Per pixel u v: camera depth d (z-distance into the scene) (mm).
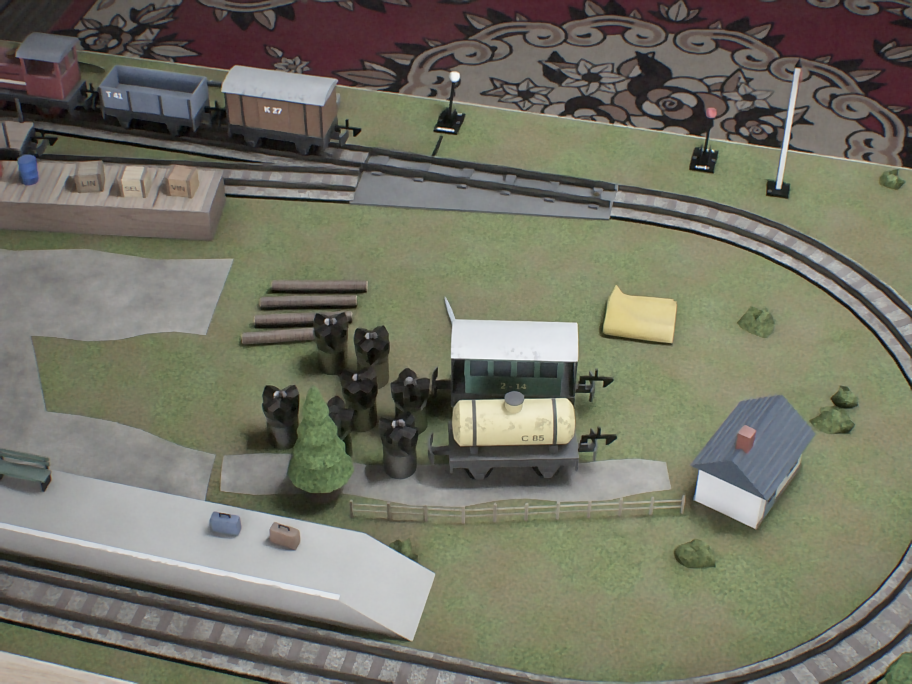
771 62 3645
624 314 1776
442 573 1522
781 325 1792
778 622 1477
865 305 1805
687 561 1526
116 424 1671
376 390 1635
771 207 1957
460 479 1614
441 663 1426
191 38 3721
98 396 1704
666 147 2052
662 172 2011
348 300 1805
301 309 1811
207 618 1470
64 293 1832
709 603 1494
